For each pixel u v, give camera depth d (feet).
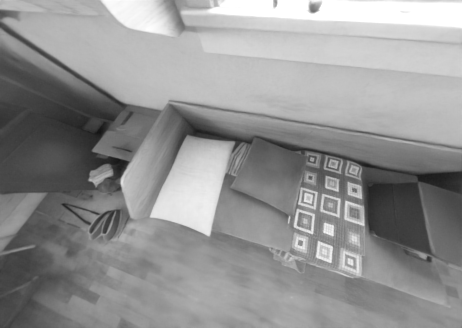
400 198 1.681
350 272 1.786
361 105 1.330
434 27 0.654
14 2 0.658
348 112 1.465
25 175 2.119
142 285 2.871
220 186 2.108
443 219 1.396
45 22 1.305
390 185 1.849
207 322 2.584
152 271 2.961
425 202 1.463
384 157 2.073
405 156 1.890
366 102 1.281
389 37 0.729
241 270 2.877
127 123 2.508
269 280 2.784
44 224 3.502
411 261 1.799
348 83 1.139
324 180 2.191
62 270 3.065
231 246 3.065
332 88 1.225
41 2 0.624
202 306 2.681
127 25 0.649
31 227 3.490
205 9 0.843
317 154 2.366
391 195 1.793
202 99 1.927
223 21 0.849
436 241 1.311
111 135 2.415
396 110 1.284
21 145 2.025
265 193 1.913
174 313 2.663
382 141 1.678
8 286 3.001
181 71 1.490
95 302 2.802
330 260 1.836
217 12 0.820
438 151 1.593
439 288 1.705
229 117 2.062
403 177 2.292
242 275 2.842
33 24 1.365
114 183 2.961
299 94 1.390
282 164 2.045
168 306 2.710
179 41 1.150
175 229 3.275
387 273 1.766
